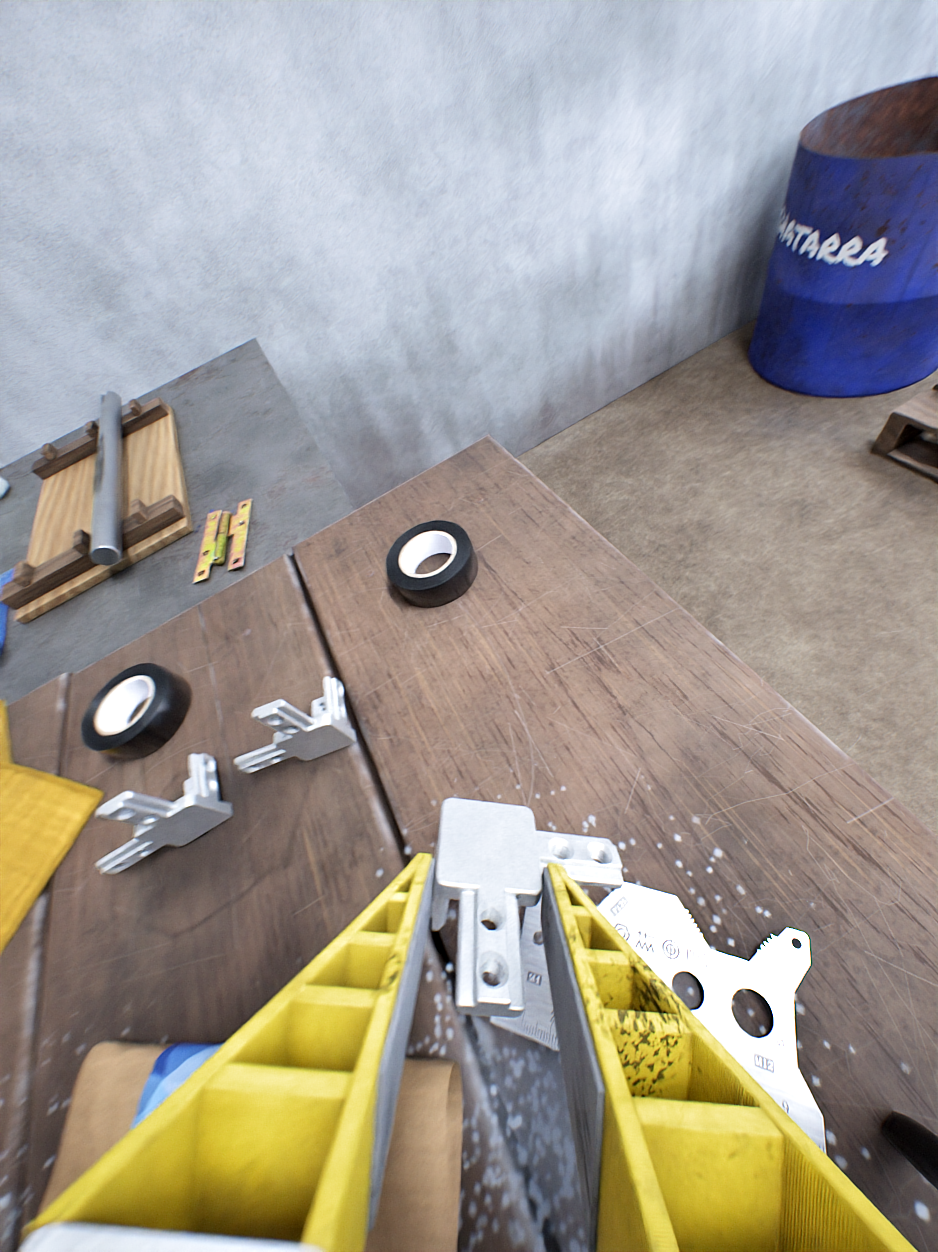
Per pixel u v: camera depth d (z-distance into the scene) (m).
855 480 1.291
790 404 1.519
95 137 0.786
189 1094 0.059
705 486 1.413
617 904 0.171
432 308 1.225
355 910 0.196
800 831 0.173
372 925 0.099
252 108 0.848
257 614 0.313
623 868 0.181
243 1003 0.187
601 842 0.143
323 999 0.076
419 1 0.859
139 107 0.787
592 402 1.709
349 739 0.234
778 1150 0.060
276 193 0.937
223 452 0.623
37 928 0.228
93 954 0.213
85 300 0.908
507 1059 0.158
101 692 0.280
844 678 1.011
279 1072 0.063
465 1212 0.141
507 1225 0.138
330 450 1.349
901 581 1.099
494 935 0.110
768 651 1.084
